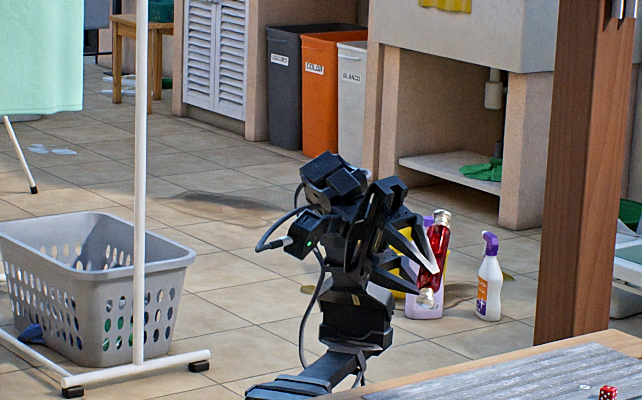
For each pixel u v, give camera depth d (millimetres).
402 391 1740
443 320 4346
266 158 6303
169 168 6057
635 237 4647
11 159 6102
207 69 6856
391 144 5818
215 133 6753
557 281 2557
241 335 4153
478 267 4878
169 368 3886
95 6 7523
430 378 1789
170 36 8077
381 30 5710
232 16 6673
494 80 5893
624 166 5587
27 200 5480
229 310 4358
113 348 3865
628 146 5577
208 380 3815
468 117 5997
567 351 1895
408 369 3947
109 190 5671
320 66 6206
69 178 5829
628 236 4493
